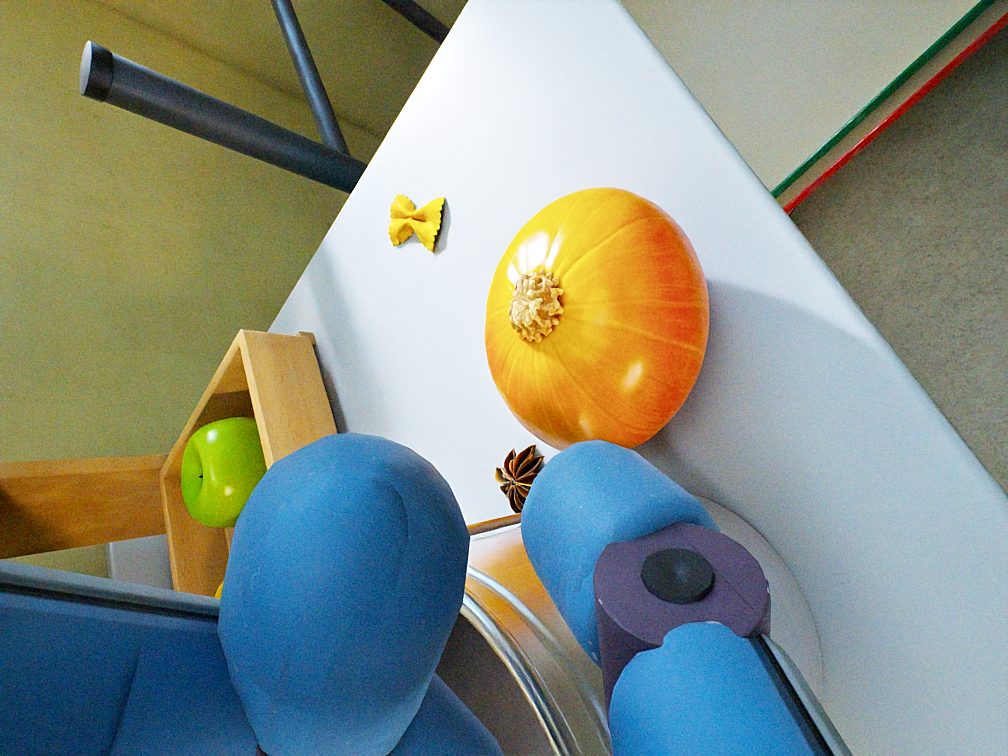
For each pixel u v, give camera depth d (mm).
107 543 522
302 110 1240
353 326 364
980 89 832
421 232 311
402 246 332
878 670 165
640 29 233
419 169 325
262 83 1185
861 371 172
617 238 168
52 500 402
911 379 164
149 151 851
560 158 255
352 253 369
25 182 681
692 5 817
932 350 855
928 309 861
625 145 232
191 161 904
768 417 189
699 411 206
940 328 850
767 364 190
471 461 284
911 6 636
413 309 322
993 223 814
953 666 154
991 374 808
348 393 364
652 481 61
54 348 599
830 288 179
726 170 203
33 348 584
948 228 849
